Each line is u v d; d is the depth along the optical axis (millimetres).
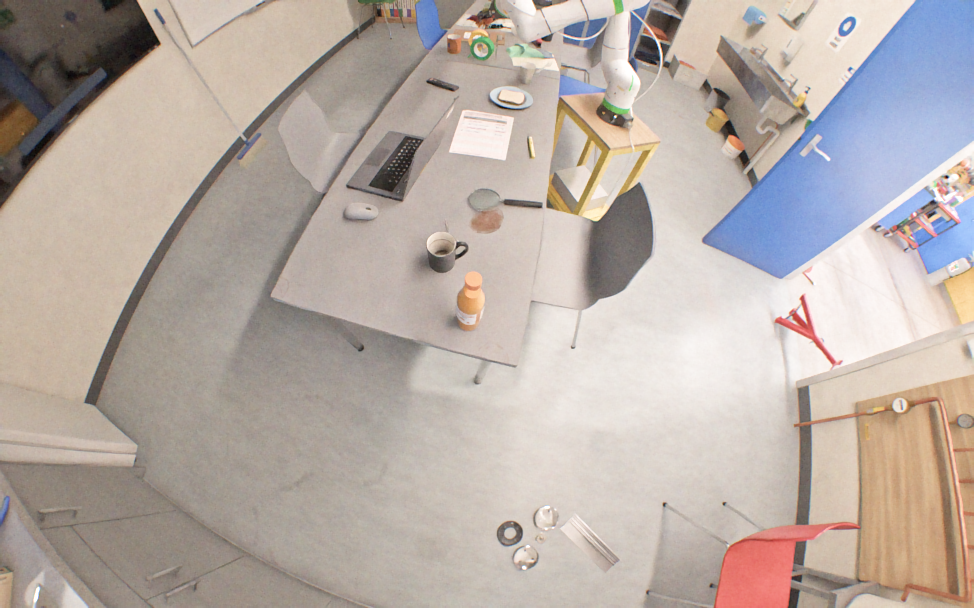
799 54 1423
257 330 1554
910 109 509
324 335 1558
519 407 1431
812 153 984
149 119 1315
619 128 1248
